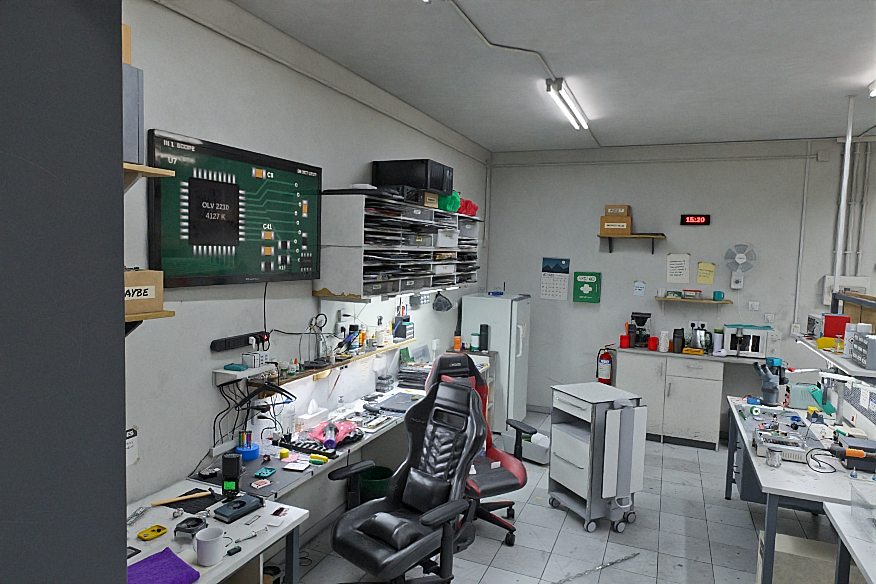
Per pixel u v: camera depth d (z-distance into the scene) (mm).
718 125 4803
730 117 4516
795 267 5348
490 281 6535
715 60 3218
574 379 6219
